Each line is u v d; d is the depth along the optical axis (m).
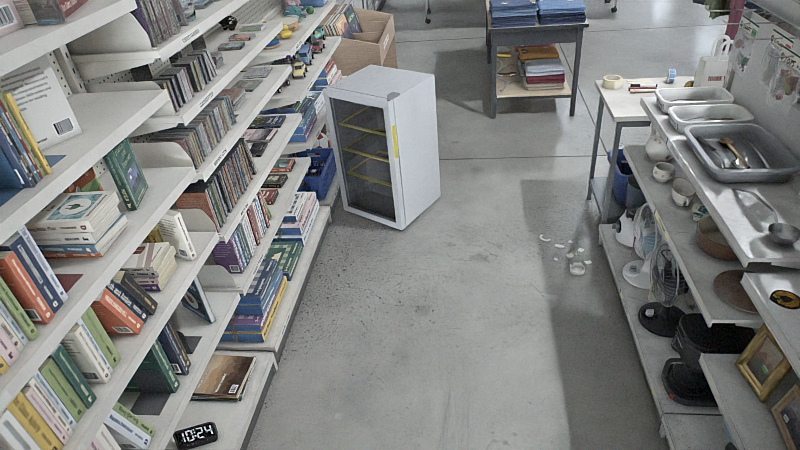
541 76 4.391
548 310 2.676
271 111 3.133
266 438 2.217
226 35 2.593
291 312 2.646
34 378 1.224
